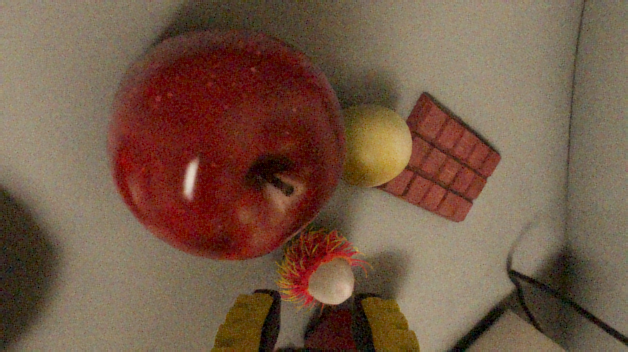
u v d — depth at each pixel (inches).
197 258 7.57
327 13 6.92
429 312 13.90
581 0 10.86
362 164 6.80
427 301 13.48
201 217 3.53
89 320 6.89
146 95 3.37
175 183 3.31
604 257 16.97
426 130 9.10
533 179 13.98
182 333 8.14
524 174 13.46
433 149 9.54
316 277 8.02
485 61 9.84
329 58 7.32
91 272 6.54
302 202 4.34
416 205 10.57
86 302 6.72
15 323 6.30
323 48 7.17
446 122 9.45
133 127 3.38
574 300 21.14
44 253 6.03
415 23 8.11
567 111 13.19
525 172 13.44
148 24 5.50
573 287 20.34
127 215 6.46
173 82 3.31
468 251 13.60
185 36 3.87
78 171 5.79
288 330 10.01
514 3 9.51
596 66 11.68
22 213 5.66
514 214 14.33
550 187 15.01
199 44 3.60
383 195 9.87
